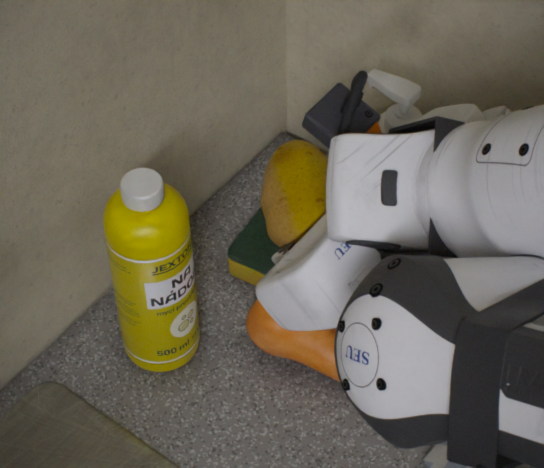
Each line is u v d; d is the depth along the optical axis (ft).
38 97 3.242
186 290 3.540
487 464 1.956
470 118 2.816
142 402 3.701
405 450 3.587
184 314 3.601
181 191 4.067
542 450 1.879
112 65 3.436
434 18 3.660
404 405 2.087
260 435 3.624
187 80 3.779
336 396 3.707
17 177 3.331
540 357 1.877
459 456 1.985
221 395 3.713
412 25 3.736
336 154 2.476
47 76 3.231
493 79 3.662
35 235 3.524
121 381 3.749
